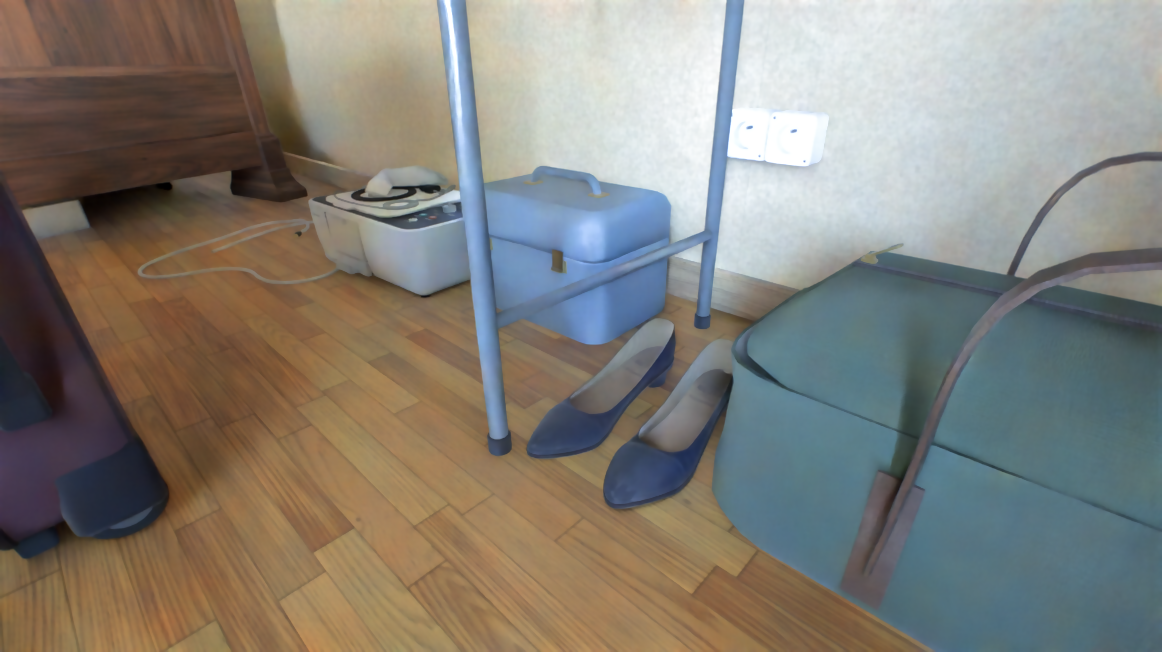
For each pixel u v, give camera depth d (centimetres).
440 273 98.5
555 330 86.6
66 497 44.5
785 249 82.8
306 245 129.1
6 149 116.2
